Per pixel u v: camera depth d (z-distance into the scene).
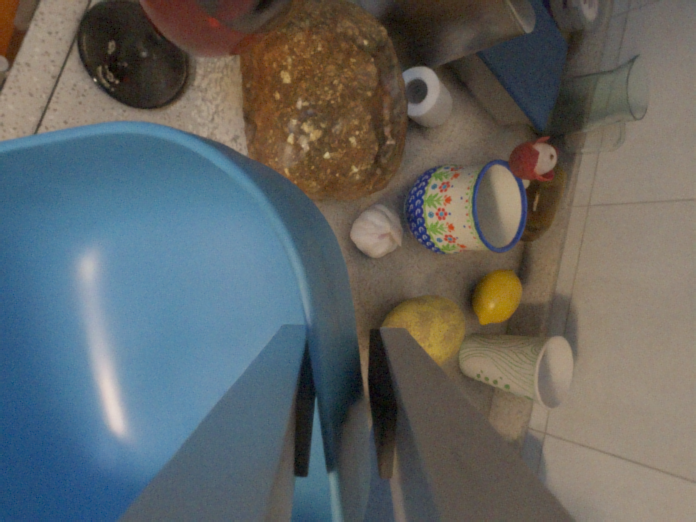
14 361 0.122
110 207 0.118
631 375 0.543
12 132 0.298
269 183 0.073
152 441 0.133
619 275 0.587
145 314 0.127
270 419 0.057
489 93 0.610
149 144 0.081
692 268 0.534
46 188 0.109
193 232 0.117
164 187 0.109
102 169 0.100
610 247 0.606
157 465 0.132
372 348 0.091
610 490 0.524
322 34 0.352
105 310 0.130
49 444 0.128
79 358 0.131
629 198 0.608
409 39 0.460
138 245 0.123
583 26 0.618
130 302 0.128
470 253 0.597
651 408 0.520
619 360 0.557
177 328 0.125
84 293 0.129
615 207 0.617
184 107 0.365
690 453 0.485
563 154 0.676
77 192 0.113
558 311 0.628
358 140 0.373
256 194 0.067
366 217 0.450
